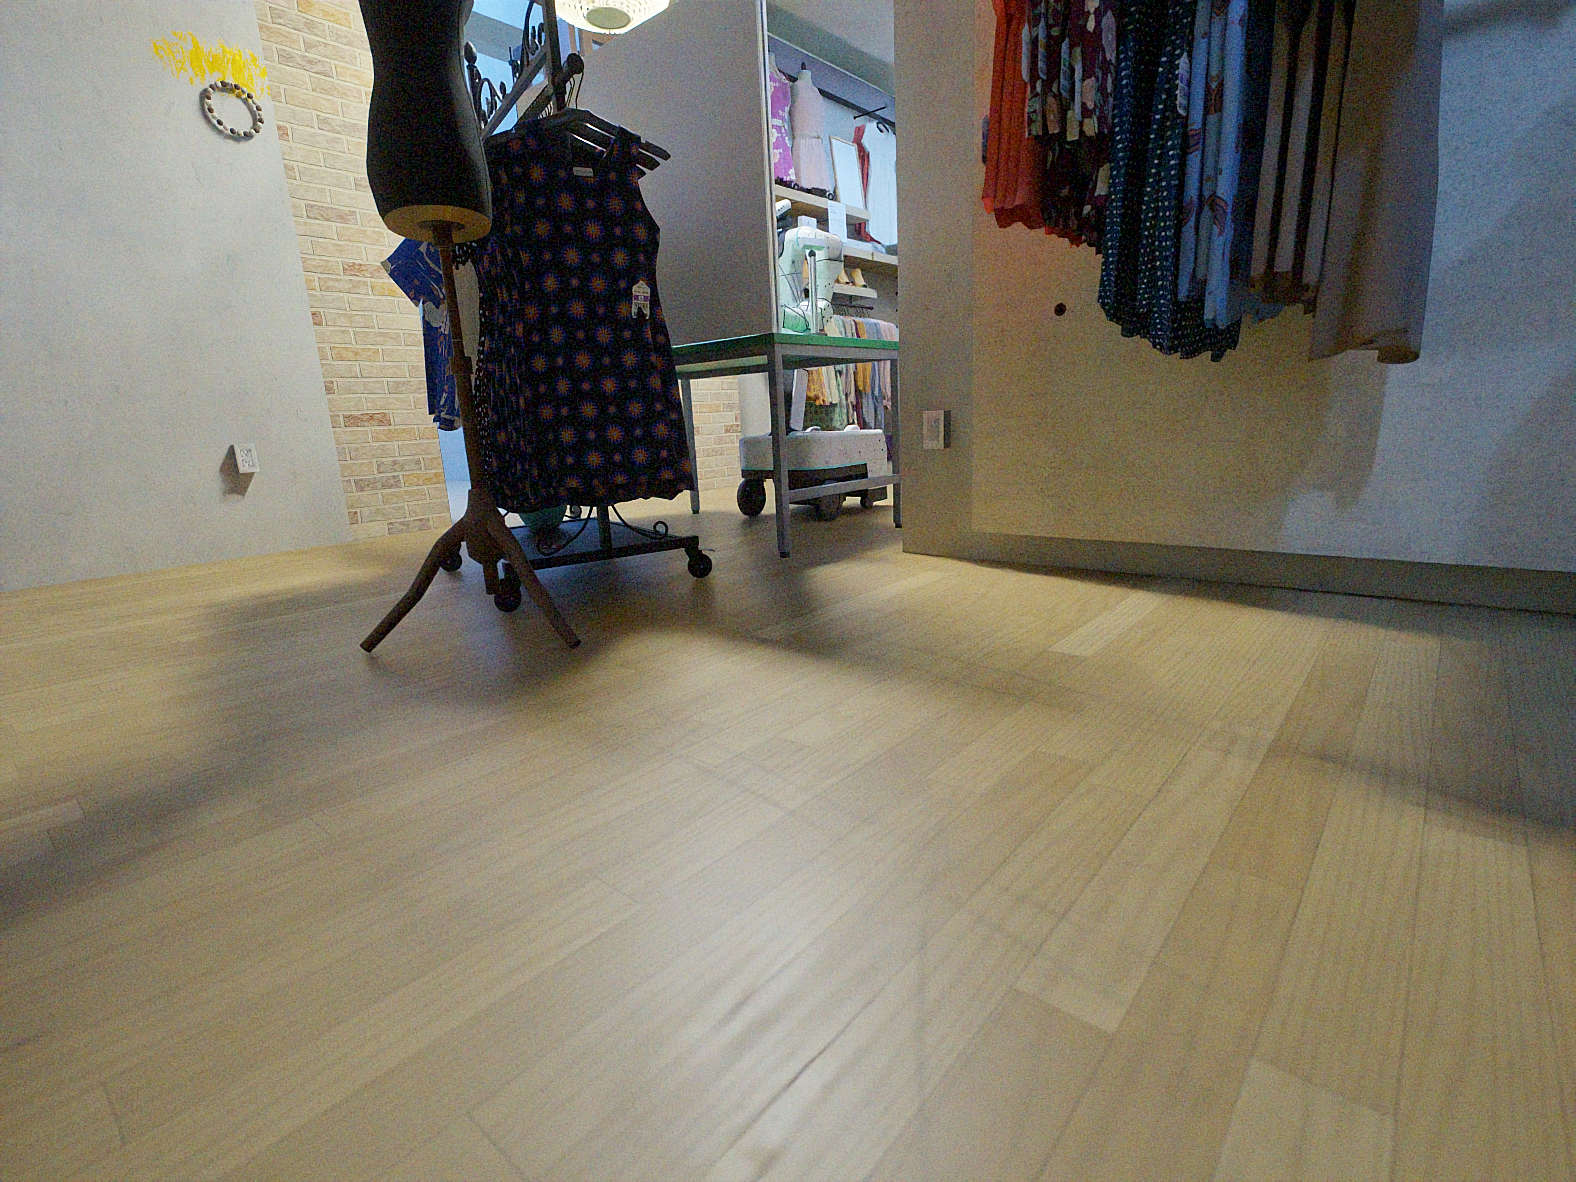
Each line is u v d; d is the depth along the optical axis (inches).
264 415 123.97
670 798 38.02
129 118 107.83
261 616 81.64
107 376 109.12
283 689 57.47
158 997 26.04
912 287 91.76
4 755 47.53
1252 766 38.38
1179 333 54.17
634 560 103.91
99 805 40.25
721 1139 19.92
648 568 97.77
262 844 35.58
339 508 133.91
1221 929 26.82
